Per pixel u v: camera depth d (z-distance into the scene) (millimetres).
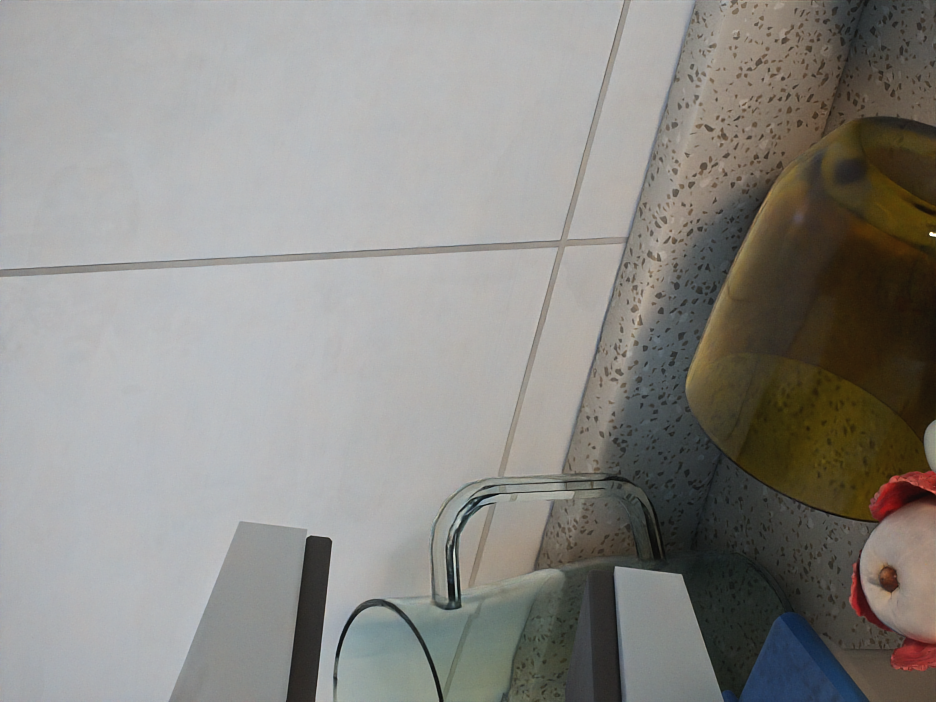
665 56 694
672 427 751
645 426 745
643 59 690
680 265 715
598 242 720
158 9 606
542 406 745
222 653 169
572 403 751
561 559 763
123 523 690
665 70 696
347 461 718
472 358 720
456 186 682
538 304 721
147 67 613
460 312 708
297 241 666
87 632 705
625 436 743
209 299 662
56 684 710
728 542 771
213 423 686
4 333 635
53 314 640
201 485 696
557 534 764
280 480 710
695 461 765
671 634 179
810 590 737
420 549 753
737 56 682
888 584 489
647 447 751
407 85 655
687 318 729
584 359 743
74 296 640
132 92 615
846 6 692
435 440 731
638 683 173
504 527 766
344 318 688
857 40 701
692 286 722
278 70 633
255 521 713
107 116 615
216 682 166
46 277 632
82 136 615
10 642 693
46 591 689
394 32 644
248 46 624
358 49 641
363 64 645
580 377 746
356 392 705
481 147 679
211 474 696
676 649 177
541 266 714
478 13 654
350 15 634
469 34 656
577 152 697
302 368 691
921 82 679
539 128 685
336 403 704
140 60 611
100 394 661
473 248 698
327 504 724
